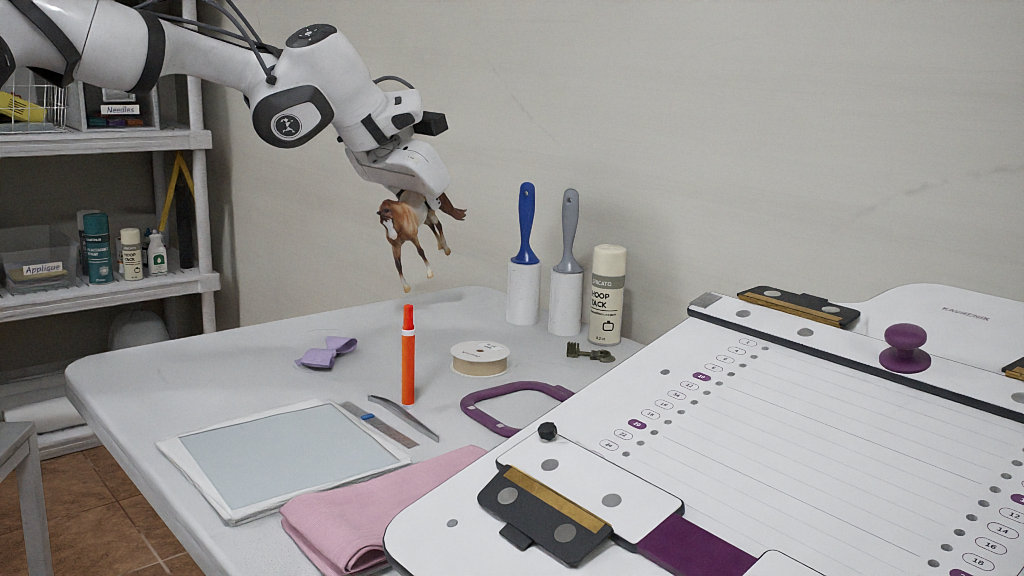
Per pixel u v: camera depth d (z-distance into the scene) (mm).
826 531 568
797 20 1083
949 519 559
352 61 1156
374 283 2012
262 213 2452
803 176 1108
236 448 904
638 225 1342
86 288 2390
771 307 821
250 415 985
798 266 1133
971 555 530
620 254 1259
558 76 1432
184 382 1099
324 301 2229
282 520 780
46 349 2777
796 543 563
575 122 1416
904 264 1022
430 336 1308
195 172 2498
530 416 1036
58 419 2424
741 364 764
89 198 2756
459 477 689
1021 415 625
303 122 1160
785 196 1133
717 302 852
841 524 571
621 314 1296
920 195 996
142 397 1049
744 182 1179
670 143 1269
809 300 824
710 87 1199
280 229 2373
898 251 1026
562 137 1446
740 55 1154
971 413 648
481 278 1682
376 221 1963
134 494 2233
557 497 625
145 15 1085
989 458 602
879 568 533
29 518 1363
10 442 1275
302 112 1151
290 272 2364
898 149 1008
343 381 1121
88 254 2406
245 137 2465
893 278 1035
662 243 1309
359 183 1998
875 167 1032
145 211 2878
